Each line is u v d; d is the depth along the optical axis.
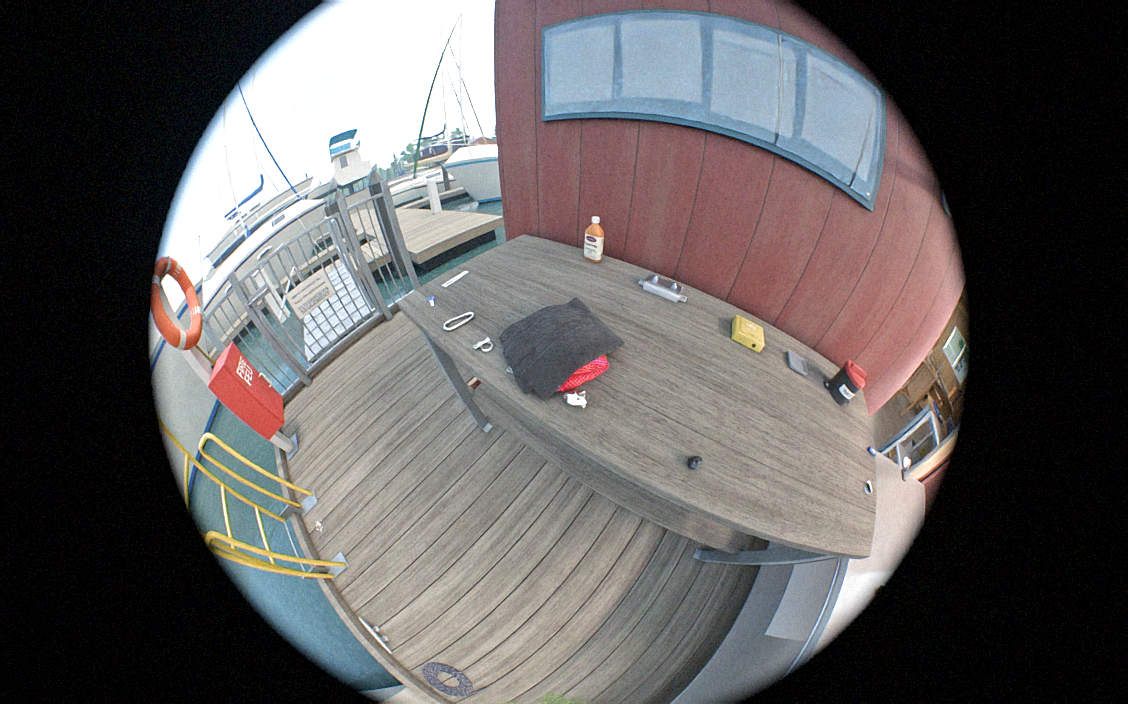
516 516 0.871
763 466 0.259
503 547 0.752
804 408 0.321
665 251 0.657
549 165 0.689
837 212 0.235
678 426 0.337
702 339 0.483
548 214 0.832
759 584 0.327
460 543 0.740
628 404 0.373
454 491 0.932
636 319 0.531
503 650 0.329
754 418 0.329
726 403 0.360
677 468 0.286
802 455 0.249
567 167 0.660
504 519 0.855
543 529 0.829
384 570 0.527
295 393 1.172
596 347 0.388
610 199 0.657
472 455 1.086
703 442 0.311
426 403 1.296
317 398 1.197
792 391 0.358
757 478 0.247
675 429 0.334
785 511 0.188
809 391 0.349
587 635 0.414
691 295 0.615
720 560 0.501
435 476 0.976
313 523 0.543
